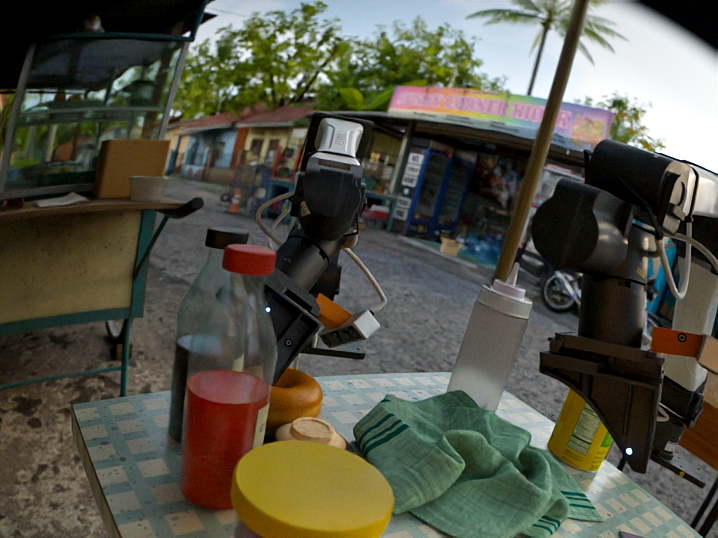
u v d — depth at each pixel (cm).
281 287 48.8
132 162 120.5
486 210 1032.2
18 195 115.2
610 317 37.5
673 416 70.3
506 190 884.1
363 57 1191.9
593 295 37.8
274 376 52.4
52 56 102.4
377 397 64.6
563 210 31.1
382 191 936.3
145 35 99.7
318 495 31.2
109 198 124.4
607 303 37.1
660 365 38.4
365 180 869.5
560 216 31.4
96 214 138.7
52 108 102.9
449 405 66.3
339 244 53.9
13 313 141.6
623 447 40.7
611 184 33.1
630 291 36.1
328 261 54.4
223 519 39.9
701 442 122.9
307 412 52.0
